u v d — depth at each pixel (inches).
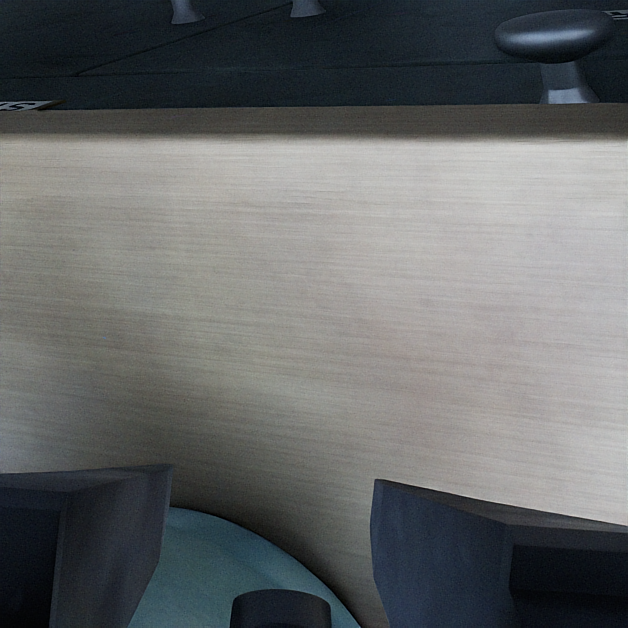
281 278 13.00
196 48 23.19
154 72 21.51
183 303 13.78
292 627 5.41
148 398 14.44
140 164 13.55
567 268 11.33
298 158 12.49
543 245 11.39
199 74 20.58
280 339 13.23
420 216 11.96
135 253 13.94
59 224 14.41
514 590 6.25
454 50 19.42
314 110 13.38
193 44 23.70
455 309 12.04
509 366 11.91
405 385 12.58
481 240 11.70
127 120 14.26
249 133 12.82
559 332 11.55
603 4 21.48
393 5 24.82
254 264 13.13
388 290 12.37
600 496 11.80
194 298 13.68
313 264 12.75
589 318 11.36
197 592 12.12
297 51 21.34
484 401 12.16
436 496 8.02
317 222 12.58
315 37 22.47
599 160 10.90
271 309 13.18
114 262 14.13
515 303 11.70
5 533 6.33
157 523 8.60
